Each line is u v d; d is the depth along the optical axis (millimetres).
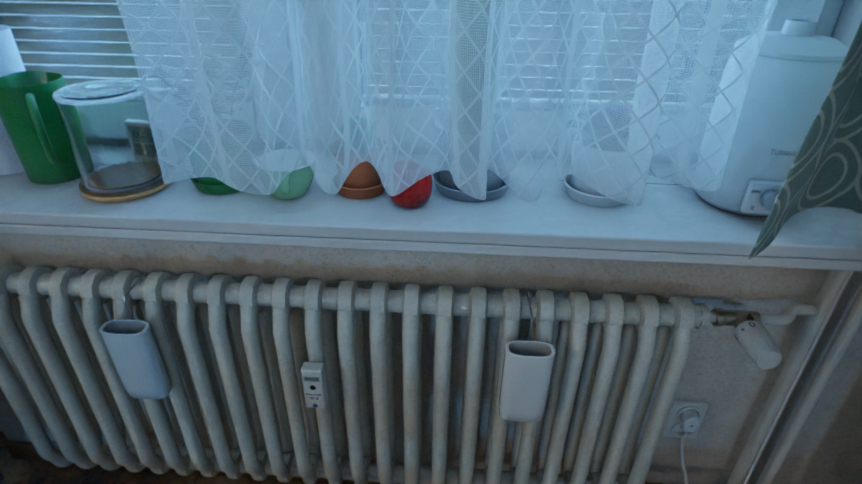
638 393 977
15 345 1028
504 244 770
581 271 1020
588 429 1039
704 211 825
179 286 963
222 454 1156
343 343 962
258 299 968
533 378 918
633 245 756
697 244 748
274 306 956
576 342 933
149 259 1075
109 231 805
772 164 747
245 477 1392
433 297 953
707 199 830
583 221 793
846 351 1075
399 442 1312
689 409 1169
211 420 1099
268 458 1240
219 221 784
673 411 1180
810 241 748
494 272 1035
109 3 909
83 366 1046
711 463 1274
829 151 595
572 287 1040
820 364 1030
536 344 925
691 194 879
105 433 1143
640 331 933
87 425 1150
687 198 866
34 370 1073
